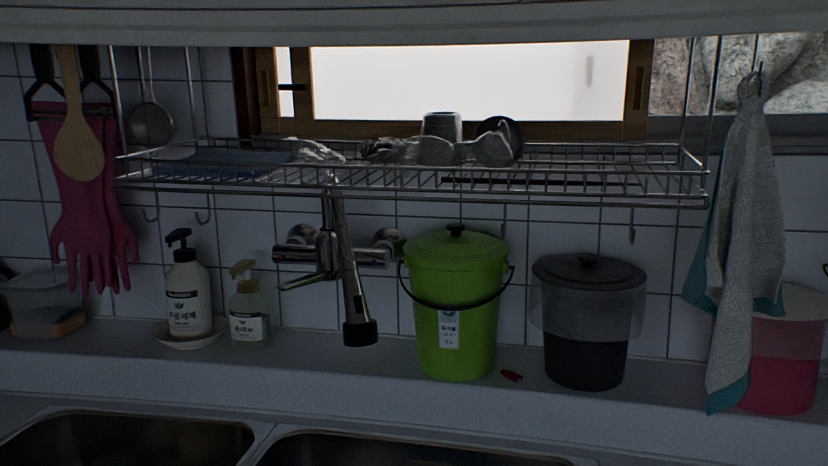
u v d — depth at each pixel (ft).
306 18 2.416
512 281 3.621
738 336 2.430
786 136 3.381
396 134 3.596
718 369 2.462
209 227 3.934
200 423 3.502
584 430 3.209
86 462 3.691
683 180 3.312
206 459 3.536
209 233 3.943
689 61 3.007
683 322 3.481
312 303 3.913
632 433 3.162
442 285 3.162
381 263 3.417
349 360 3.569
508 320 3.680
